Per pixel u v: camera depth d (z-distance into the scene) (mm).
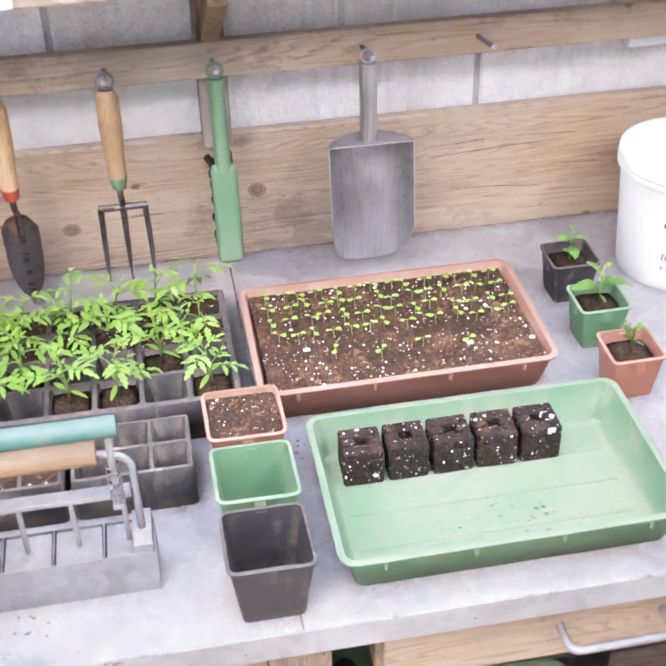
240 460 1264
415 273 1594
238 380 1391
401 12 1602
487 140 1706
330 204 1721
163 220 1685
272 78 1624
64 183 1623
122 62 1477
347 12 1588
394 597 1186
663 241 1588
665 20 1582
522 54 1672
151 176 1641
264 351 1462
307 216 1725
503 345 1460
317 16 1584
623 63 1710
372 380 1394
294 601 1152
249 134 1631
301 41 1504
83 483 1255
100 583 1183
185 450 1309
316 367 1433
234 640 1146
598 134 1735
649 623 1301
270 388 1342
